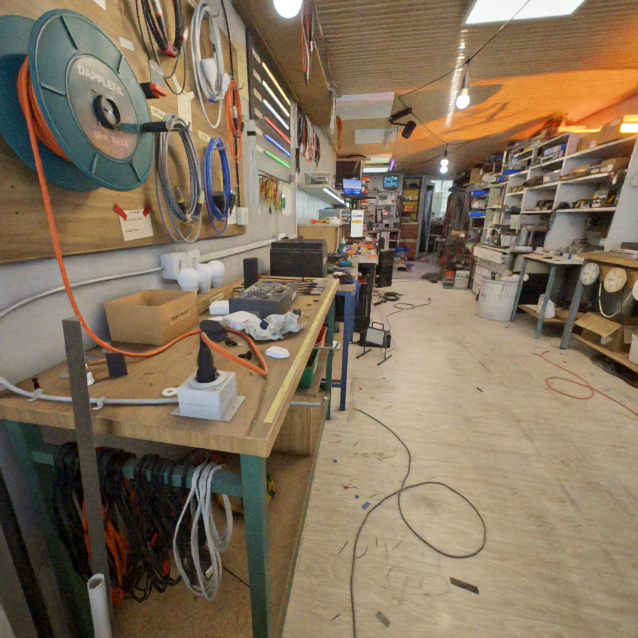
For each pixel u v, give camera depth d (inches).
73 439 28.64
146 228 35.30
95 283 29.94
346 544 45.44
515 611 37.78
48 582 19.66
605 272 94.89
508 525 48.38
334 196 145.36
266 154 75.20
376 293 197.60
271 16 58.30
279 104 81.90
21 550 20.75
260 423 18.95
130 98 24.90
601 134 111.71
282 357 27.67
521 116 147.21
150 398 21.51
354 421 72.97
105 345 25.46
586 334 106.88
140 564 22.80
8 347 22.84
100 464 21.20
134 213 33.33
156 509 21.42
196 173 41.63
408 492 54.12
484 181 231.58
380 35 82.90
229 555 36.27
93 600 16.31
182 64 40.08
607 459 61.79
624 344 94.96
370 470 58.80
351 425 71.55
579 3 66.58
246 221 60.60
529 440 66.99
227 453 51.96
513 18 71.67
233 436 17.84
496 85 113.52
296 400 48.66
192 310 35.10
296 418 49.69
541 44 86.44
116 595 25.44
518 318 149.26
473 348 114.43
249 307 37.57
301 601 38.66
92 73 21.43
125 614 30.84
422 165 284.40
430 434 68.70
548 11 69.19
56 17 18.81
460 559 43.51
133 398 21.50
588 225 136.96
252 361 27.13
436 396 83.40
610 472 58.62
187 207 43.23
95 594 16.20
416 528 47.84
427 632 35.82
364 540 46.02
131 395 21.86
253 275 52.43
